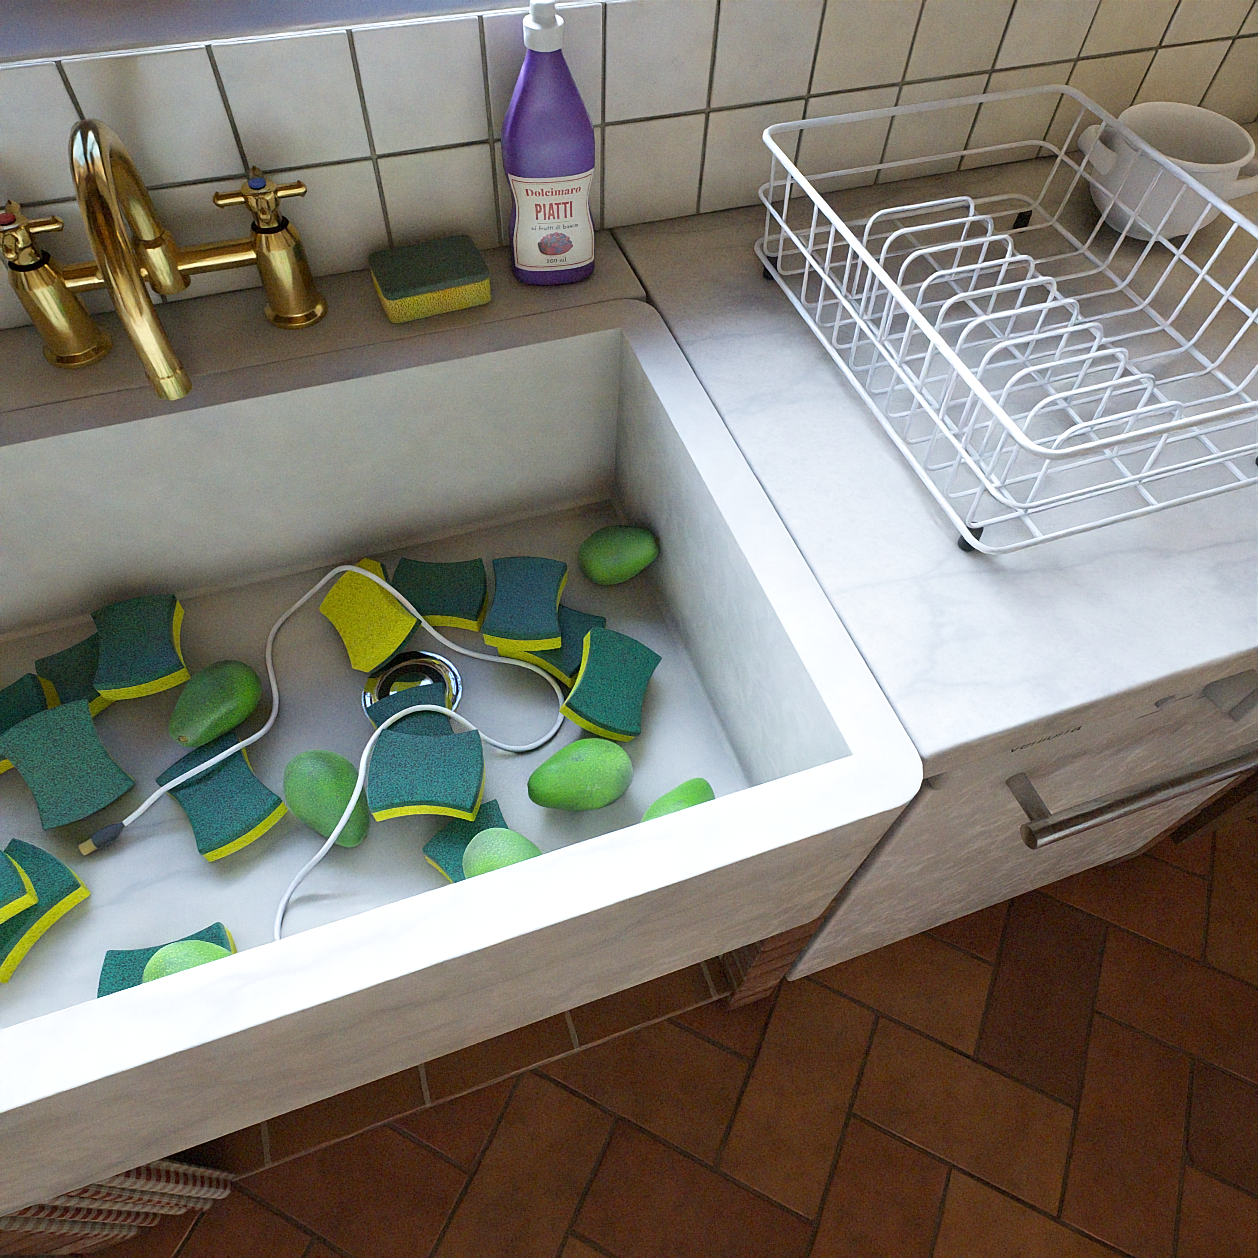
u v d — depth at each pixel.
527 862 0.509
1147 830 1.242
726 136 0.842
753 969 1.105
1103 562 0.654
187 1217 1.146
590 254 0.811
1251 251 0.898
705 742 0.792
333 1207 1.157
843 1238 1.156
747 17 0.763
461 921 0.489
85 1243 1.042
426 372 0.762
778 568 0.640
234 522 0.818
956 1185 1.194
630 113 0.795
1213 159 0.893
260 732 0.760
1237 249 0.899
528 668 0.831
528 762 0.775
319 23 0.678
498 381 0.795
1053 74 0.910
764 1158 1.205
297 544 0.866
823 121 0.770
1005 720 0.574
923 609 0.623
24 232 0.659
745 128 0.842
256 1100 0.585
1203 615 0.629
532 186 0.743
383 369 0.750
